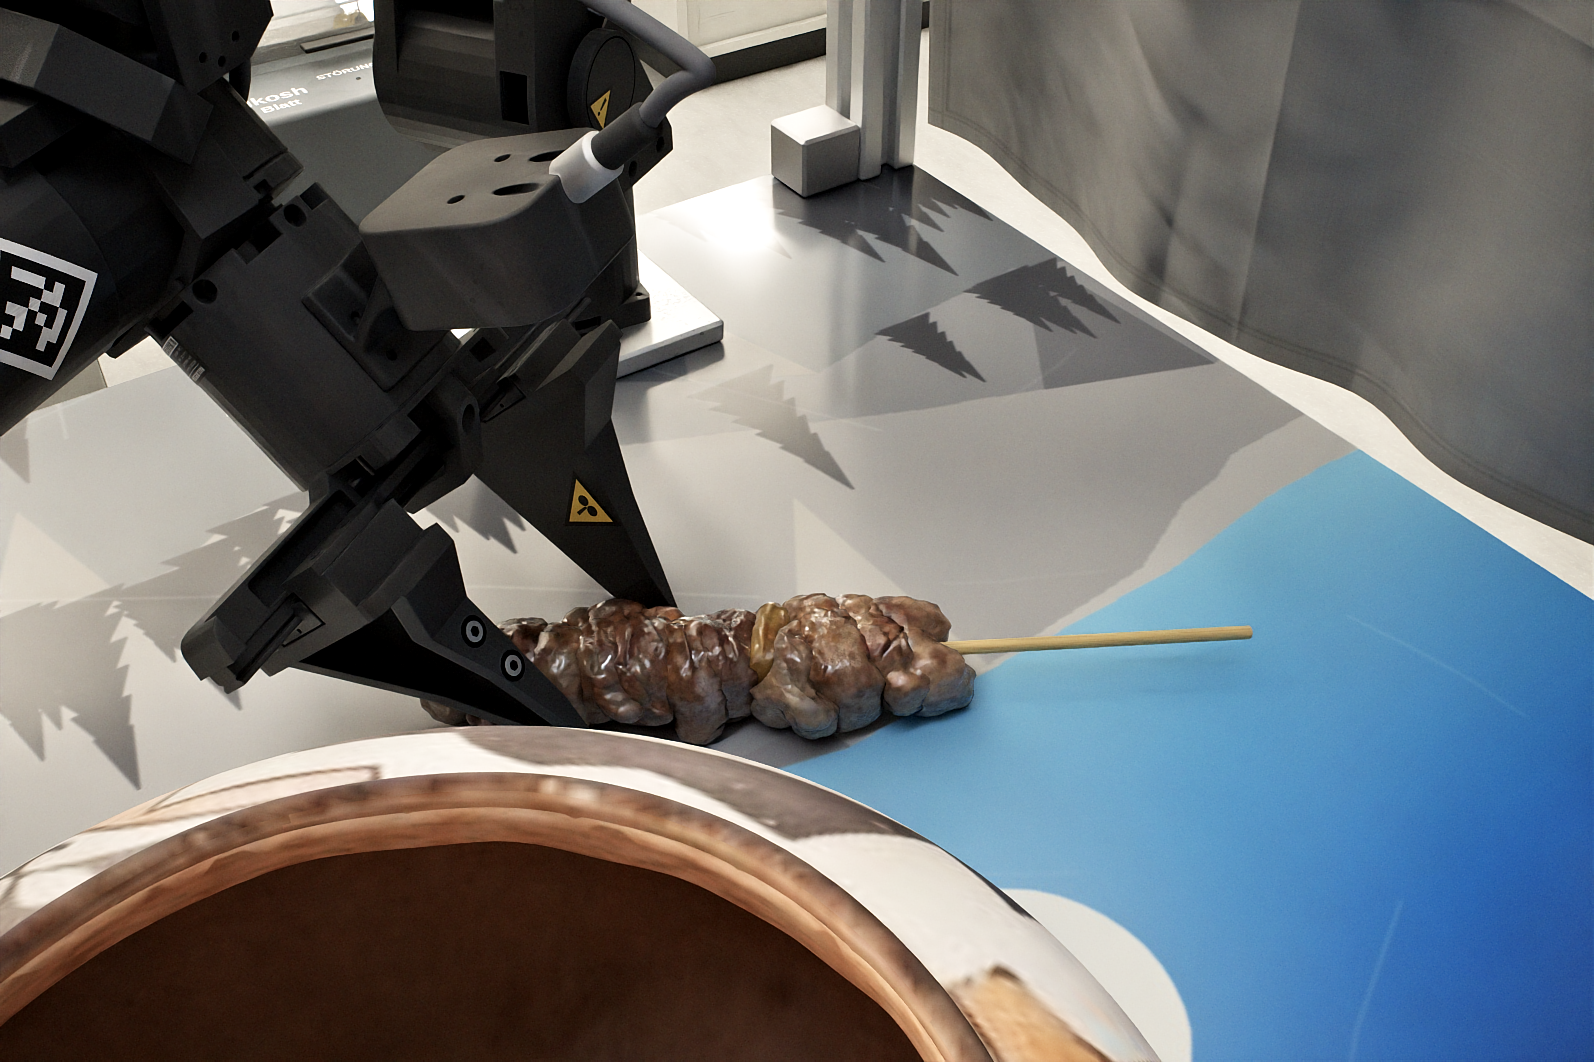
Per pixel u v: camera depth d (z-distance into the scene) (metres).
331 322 0.375
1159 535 0.509
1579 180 0.455
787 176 0.682
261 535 0.508
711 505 0.520
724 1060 0.328
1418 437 0.542
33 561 0.499
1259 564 0.498
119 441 0.547
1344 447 0.545
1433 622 0.478
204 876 0.244
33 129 0.324
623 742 0.276
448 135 0.509
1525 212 0.476
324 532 0.387
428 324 0.349
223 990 0.314
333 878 0.315
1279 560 0.499
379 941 0.325
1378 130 0.511
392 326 0.384
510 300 0.335
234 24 0.348
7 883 0.249
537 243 0.331
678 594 0.487
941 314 0.609
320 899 0.316
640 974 0.331
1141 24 0.571
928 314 0.609
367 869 0.316
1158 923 0.394
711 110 2.563
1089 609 0.482
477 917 0.327
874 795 0.426
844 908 0.233
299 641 0.378
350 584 0.360
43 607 0.482
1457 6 0.476
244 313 0.372
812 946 0.241
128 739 0.441
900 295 0.620
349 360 0.380
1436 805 0.423
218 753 0.437
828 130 0.670
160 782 0.429
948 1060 0.217
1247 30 0.525
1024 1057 0.221
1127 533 0.509
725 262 0.639
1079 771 0.432
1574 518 0.504
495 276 0.333
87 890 0.233
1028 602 0.484
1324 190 0.533
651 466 0.536
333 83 1.388
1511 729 0.444
